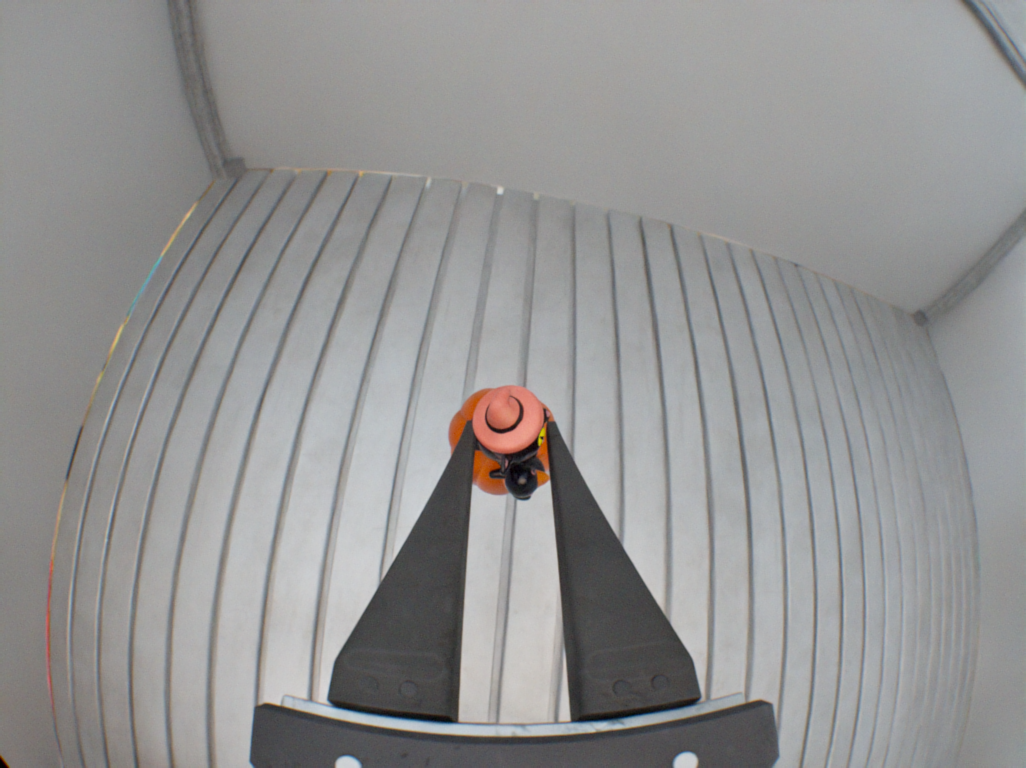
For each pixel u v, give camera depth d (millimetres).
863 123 398
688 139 505
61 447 293
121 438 344
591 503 143
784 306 607
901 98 335
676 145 517
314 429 402
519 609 355
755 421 492
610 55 414
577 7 362
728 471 454
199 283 462
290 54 403
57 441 286
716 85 423
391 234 537
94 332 349
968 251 510
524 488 177
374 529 368
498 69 445
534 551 383
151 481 335
